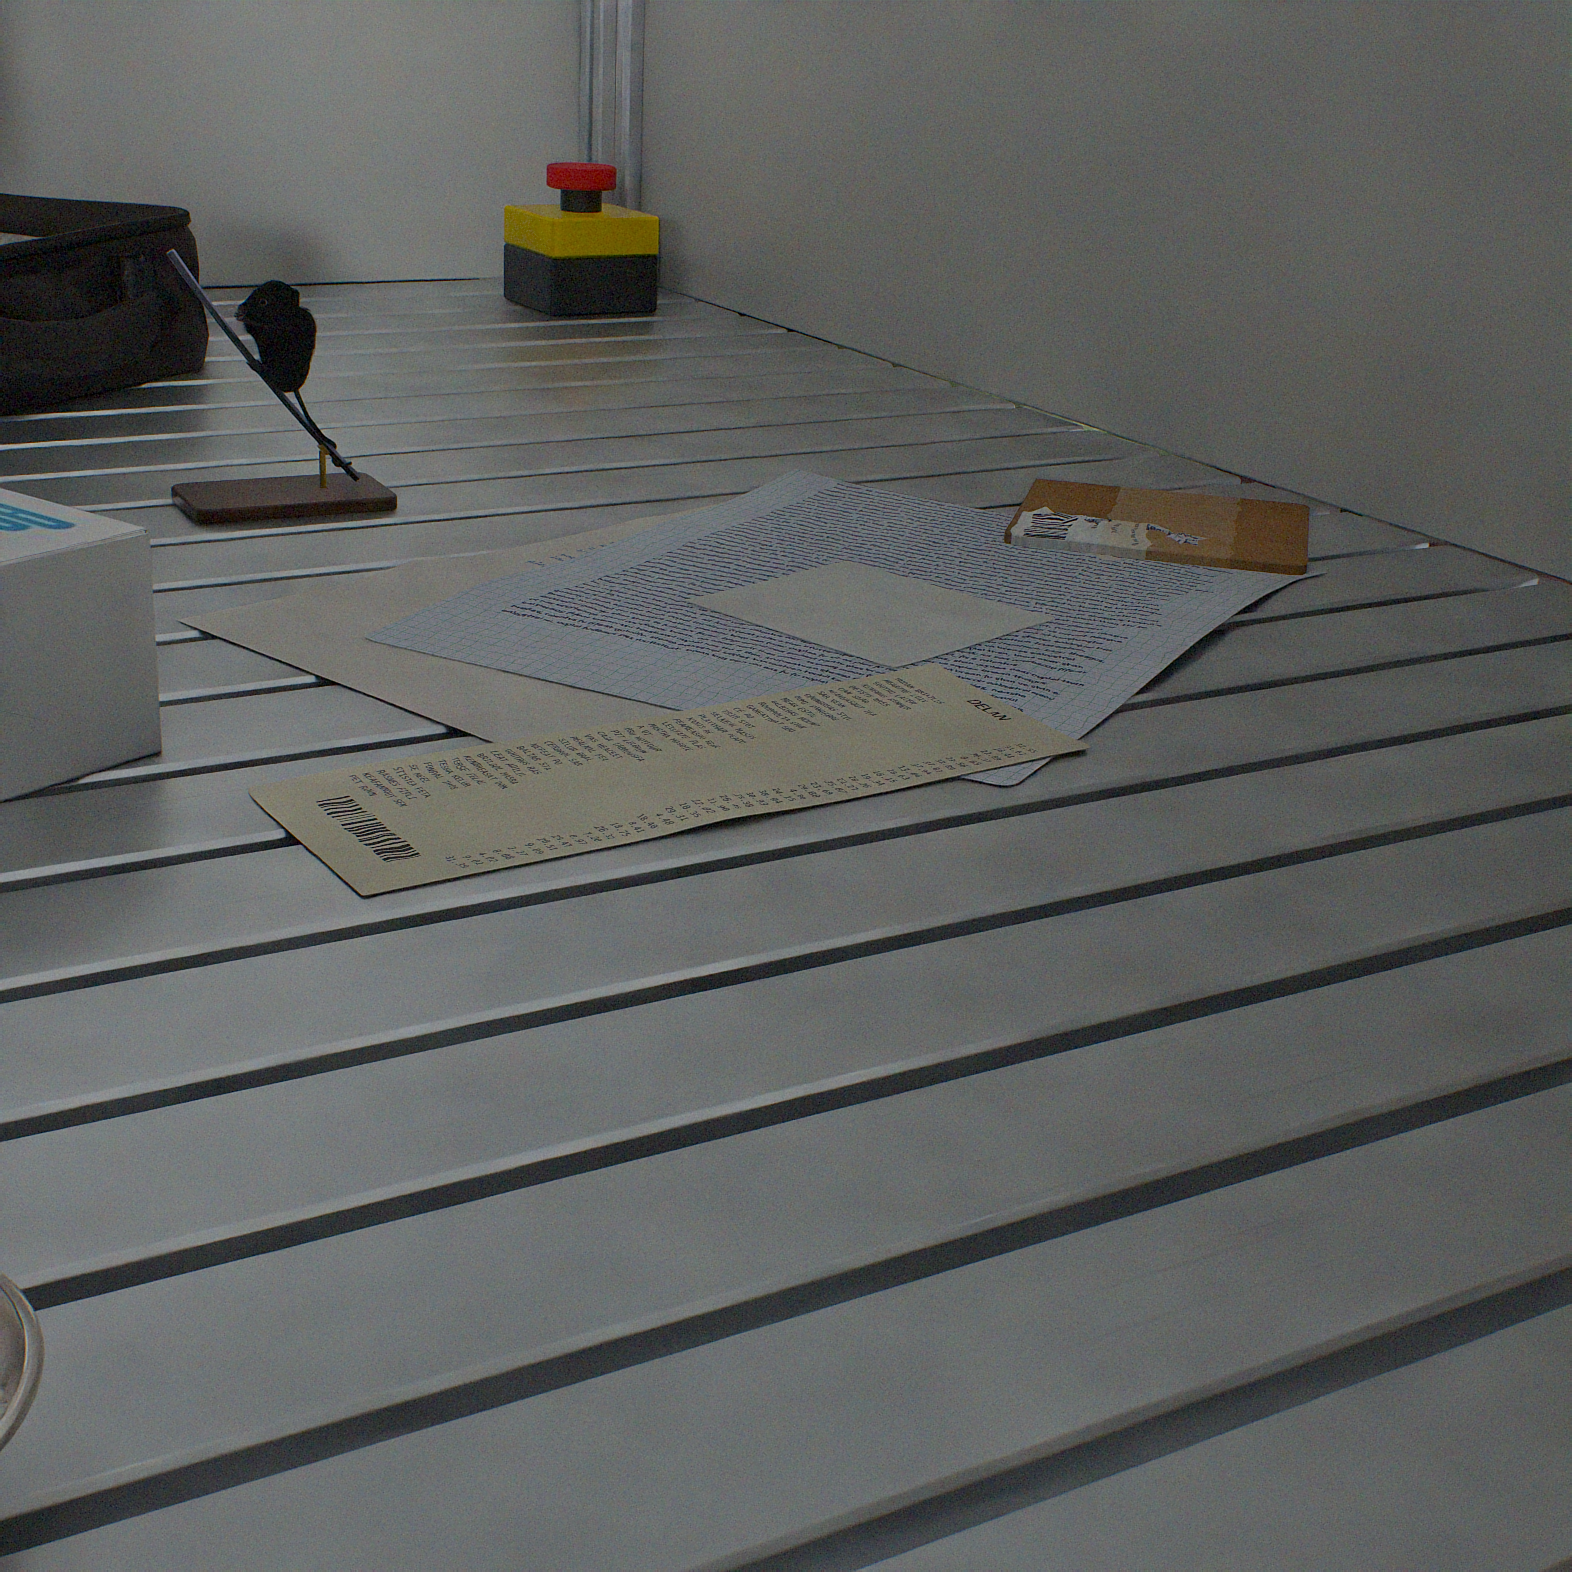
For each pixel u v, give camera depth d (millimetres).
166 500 830
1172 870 539
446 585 732
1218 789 592
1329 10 872
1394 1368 367
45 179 1233
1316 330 903
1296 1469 326
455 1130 406
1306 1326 361
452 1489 313
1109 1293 367
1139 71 972
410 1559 300
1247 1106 429
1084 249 1022
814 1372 343
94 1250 365
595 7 1340
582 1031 445
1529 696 681
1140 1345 354
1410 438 867
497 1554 301
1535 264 804
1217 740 629
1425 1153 415
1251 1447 331
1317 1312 365
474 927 489
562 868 522
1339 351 893
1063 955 490
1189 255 962
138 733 573
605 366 1124
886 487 903
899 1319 357
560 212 1270
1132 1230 385
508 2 1334
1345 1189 402
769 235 1261
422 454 919
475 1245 371
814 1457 324
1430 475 861
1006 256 1074
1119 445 1001
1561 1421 340
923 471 935
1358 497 896
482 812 551
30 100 1216
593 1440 325
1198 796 587
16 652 536
